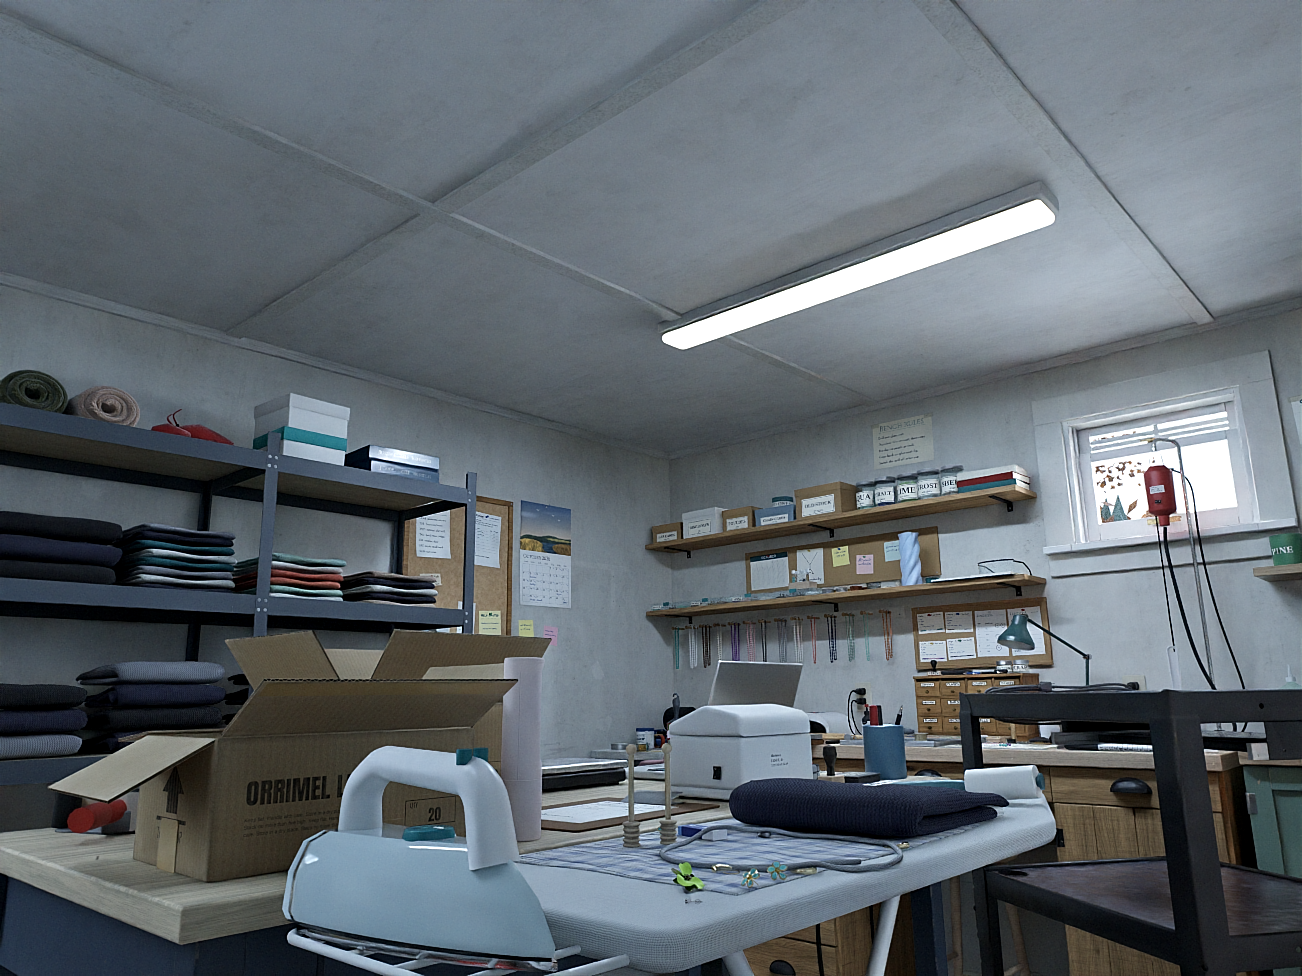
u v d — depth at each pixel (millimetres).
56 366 2627
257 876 900
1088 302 2881
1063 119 1955
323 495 3088
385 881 711
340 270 2558
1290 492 2803
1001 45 1727
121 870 946
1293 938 1483
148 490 2757
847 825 1067
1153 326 3081
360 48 1706
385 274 2609
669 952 662
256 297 2742
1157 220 2384
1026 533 3339
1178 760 1505
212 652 2819
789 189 2207
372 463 2878
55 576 2187
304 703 910
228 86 1804
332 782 971
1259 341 2934
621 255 2521
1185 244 2515
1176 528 3060
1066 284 2750
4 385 2190
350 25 1647
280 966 851
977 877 2056
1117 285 2763
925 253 2395
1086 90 1862
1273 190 2249
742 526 3991
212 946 804
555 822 1232
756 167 2112
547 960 636
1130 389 3156
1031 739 2999
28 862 1046
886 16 1648
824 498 3719
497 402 3748
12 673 2435
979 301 2859
